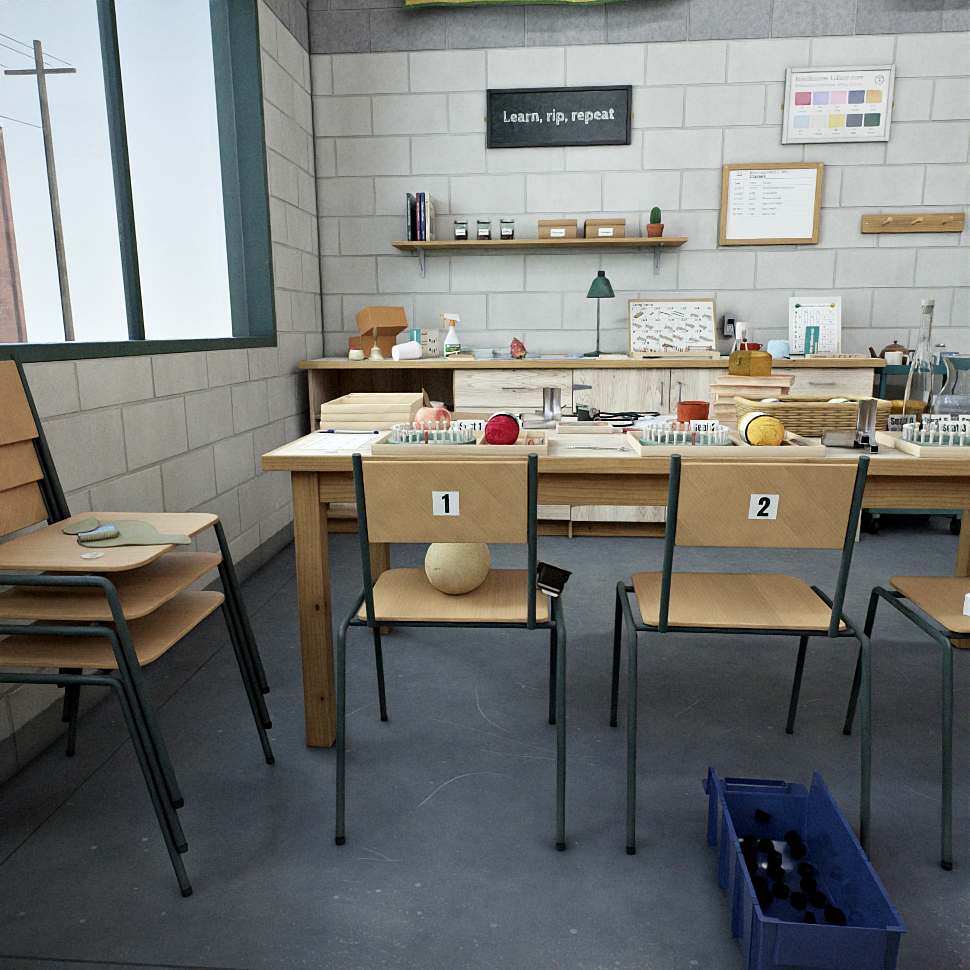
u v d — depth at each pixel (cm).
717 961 128.5
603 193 408.9
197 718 210.1
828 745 194.4
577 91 398.7
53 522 173.6
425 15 398.2
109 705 217.8
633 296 417.8
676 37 391.2
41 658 141.8
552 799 172.9
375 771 184.3
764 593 173.7
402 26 400.1
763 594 173.0
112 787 178.6
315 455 175.9
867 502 173.5
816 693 221.9
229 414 307.0
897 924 115.2
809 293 410.6
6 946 132.6
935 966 127.1
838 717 208.2
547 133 403.8
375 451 175.7
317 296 423.9
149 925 137.1
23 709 186.5
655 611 163.1
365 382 433.2
